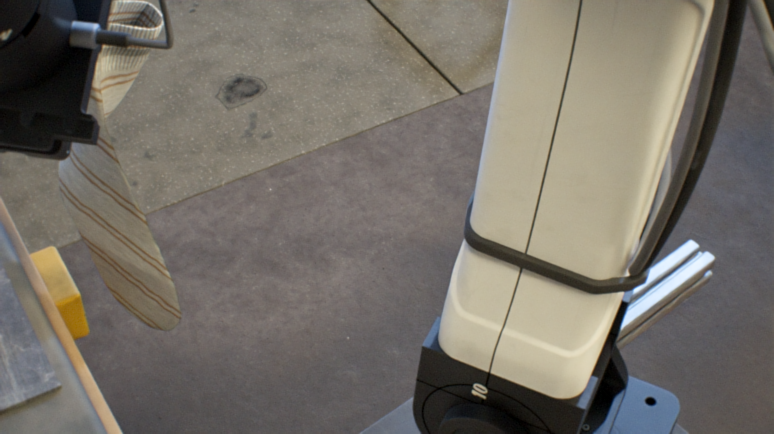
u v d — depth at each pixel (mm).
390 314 1677
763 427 1545
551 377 429
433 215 1811
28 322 679
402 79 2032
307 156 1897
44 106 541
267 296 1697
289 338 1645
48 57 525
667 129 368
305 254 1753
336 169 1878
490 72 2048
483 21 2149
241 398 1574
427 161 1892
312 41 2102
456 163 1890
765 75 2057
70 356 705
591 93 354
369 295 1700
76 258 1741
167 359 1616
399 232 1786
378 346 1637
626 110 353
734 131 1953
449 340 440
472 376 447
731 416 1558
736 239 1783
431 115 1969
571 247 398
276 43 2098
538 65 356
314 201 1828
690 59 349
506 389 444
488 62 2067
